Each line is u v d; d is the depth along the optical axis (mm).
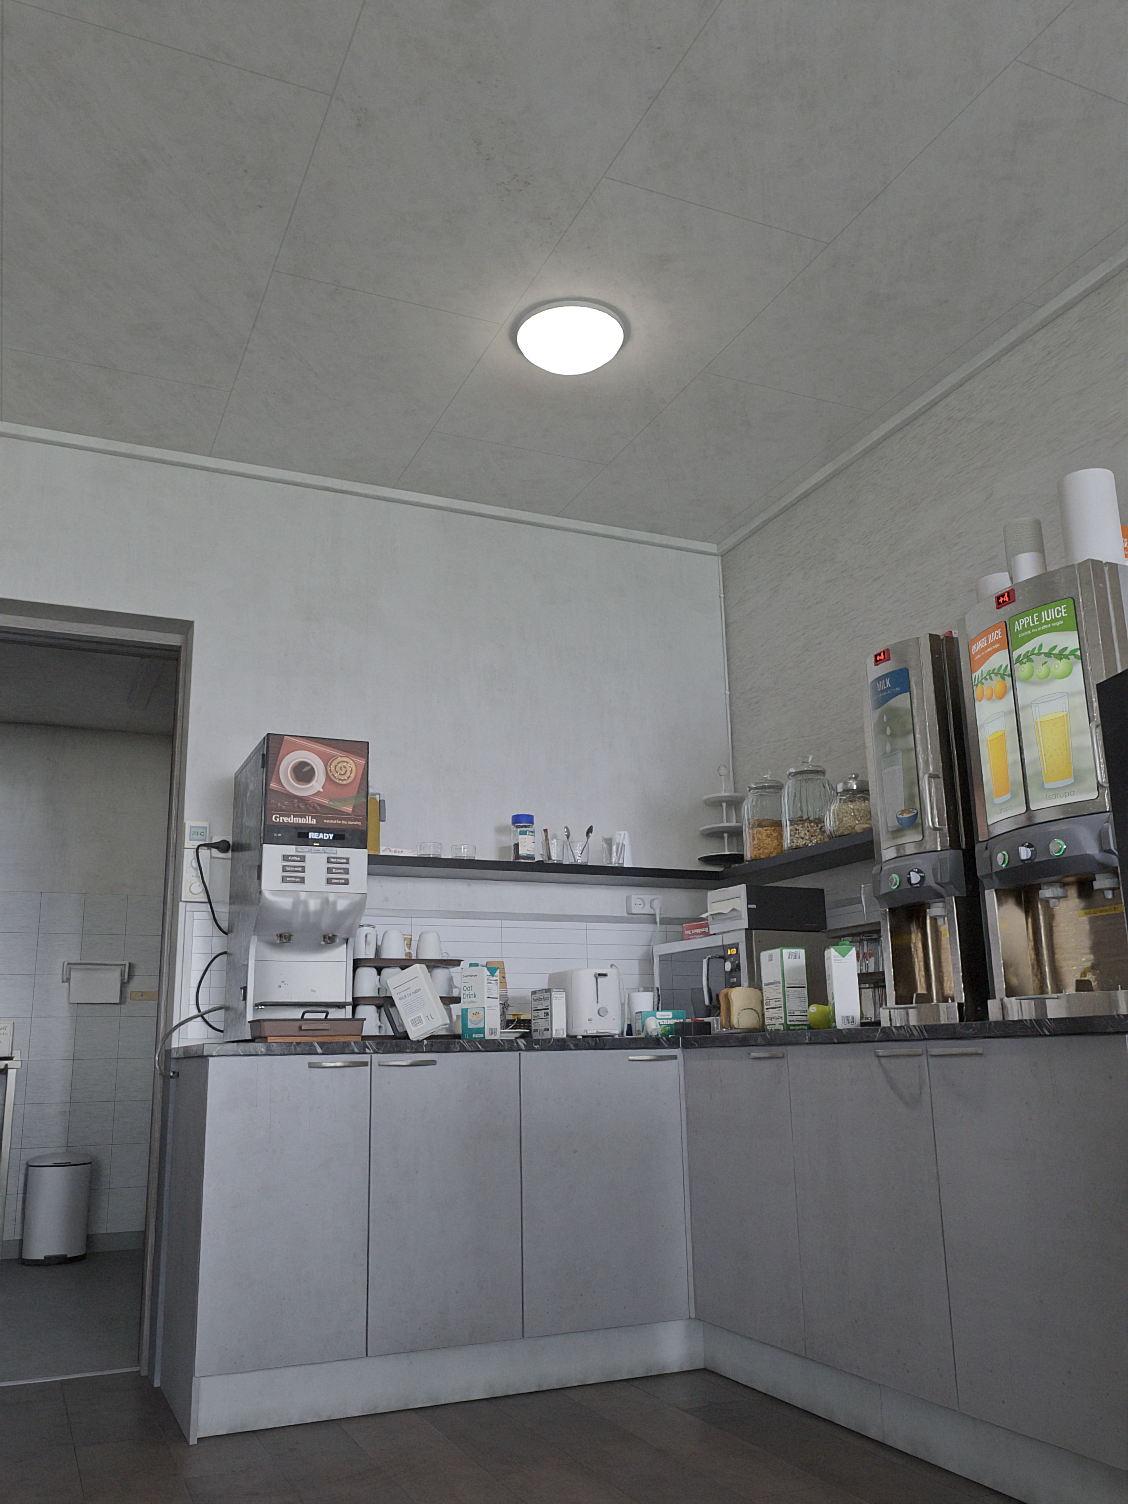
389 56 2346
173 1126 3413
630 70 2392
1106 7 2270
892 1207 2599
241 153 2588
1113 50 2368
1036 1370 2213
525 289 3065
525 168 2649
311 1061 3028
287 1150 2957
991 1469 2368
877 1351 2607
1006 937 2533
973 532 3396
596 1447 2671
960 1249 2409
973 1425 2419
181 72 2374
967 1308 2379
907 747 2787
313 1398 2910
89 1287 4760
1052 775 2382
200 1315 2799
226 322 3175
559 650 4270
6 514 3610
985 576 3079
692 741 4409
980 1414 2327
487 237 2868
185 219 2786
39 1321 4136
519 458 3924
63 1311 4298
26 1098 5700
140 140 2546
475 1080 3186
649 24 2286
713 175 2682
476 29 2289
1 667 5226
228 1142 2907
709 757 4424
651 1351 3274
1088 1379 2108
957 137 2585
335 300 3093
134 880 6118
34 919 5886
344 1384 2945
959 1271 2406
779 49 2349
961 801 2720
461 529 4220
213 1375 2835
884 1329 2592
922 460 3619
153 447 3804
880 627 3738
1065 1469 2209
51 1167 5412
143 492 3793
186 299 3076
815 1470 2494
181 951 3533
